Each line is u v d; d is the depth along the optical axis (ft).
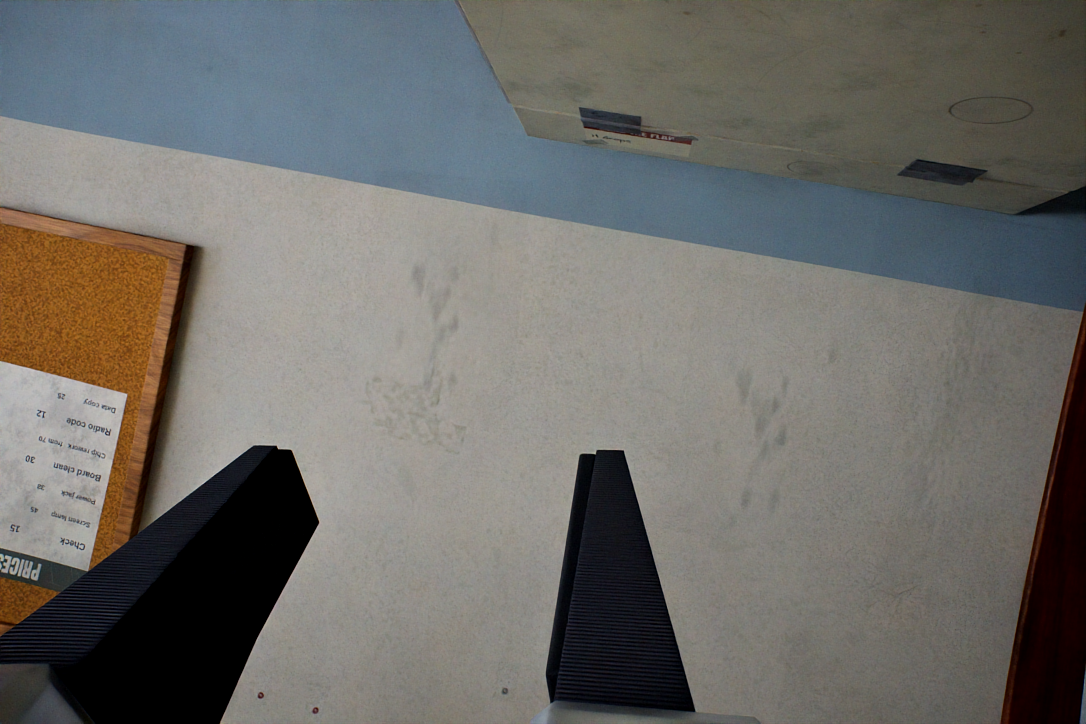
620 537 0.225
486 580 3.180
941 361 2.929
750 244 3.041
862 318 2.974
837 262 2.991
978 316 2.912
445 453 3.215
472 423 3.200
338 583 3.276
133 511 3.357
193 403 3.389
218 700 0.246
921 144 2.346
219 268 3.380
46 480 3.449
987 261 2.910
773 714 3.001
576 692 0.176
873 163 2.623
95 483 3.413
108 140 3.471
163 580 0.230
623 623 0.194
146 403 3.355
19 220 3.461
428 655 3.212
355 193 3.292
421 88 3.255
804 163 2.781
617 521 0.232
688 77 2.193
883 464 2.955
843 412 2.979
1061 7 1.500
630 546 0.221
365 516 3.263
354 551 3.268
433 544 3.217
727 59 2.016
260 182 3.358
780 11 1.703
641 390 3.096
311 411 3.307
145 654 0.222
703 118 2.515
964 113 2.050
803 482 2.998
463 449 3.204
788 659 2.996
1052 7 1.503
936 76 1.865
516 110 2.847
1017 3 1.502
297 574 3.304
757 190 3.041
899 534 2.942
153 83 3.442
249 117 3.370
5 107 3.547
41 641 0.208
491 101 3.208
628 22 1.916
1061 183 2.449
